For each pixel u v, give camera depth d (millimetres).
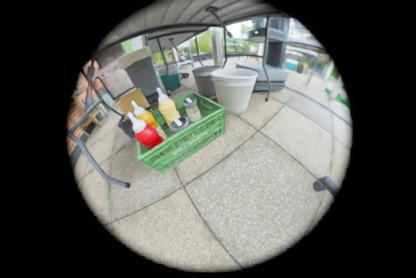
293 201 210
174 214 249
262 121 518
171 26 391
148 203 275
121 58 384
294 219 164
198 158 409
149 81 659
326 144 312
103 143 589
